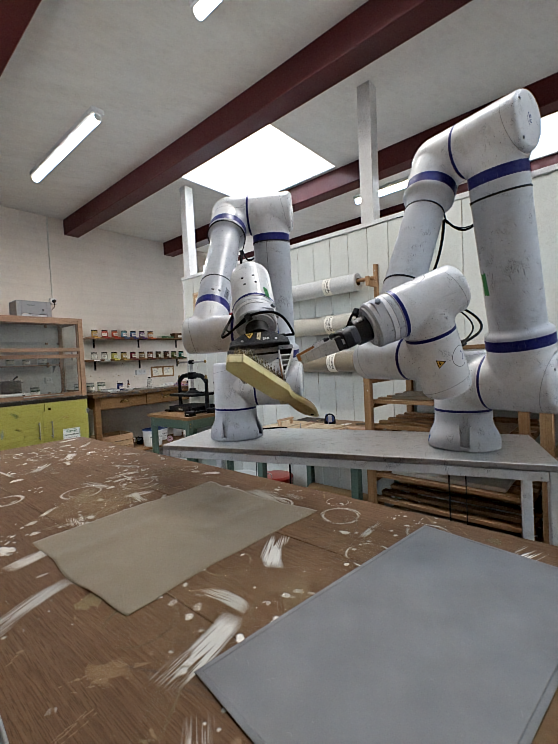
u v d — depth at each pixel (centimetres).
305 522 69.5
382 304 72.7
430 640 39.7
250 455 125.0
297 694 34.1
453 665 36.5
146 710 33.6
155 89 244.2
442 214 98.2
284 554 58.5
